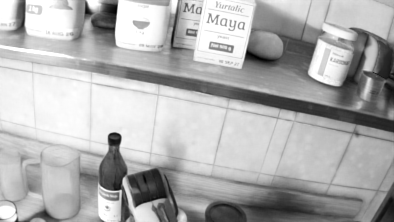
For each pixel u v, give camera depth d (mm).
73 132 1013
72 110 976
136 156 1039
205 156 1025
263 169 1037
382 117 574
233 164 1033
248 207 1070
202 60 634
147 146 1020
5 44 552
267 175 1047
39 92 953
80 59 551
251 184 1051
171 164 1046
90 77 923
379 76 645
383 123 575
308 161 1015
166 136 999
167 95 937
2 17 606
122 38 620
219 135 988
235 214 894
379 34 815
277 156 1011
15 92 958
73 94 951
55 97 958
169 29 816
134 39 620
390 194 983
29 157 1043
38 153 1032
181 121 973
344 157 1002
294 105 570
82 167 1044
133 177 548
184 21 666
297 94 583
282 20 822
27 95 960
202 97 934
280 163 1023
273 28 833
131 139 1011
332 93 628
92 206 939
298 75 683
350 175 1034
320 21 815
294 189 1068
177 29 672
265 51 713
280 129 968
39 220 793
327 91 632
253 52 729
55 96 957
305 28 827
